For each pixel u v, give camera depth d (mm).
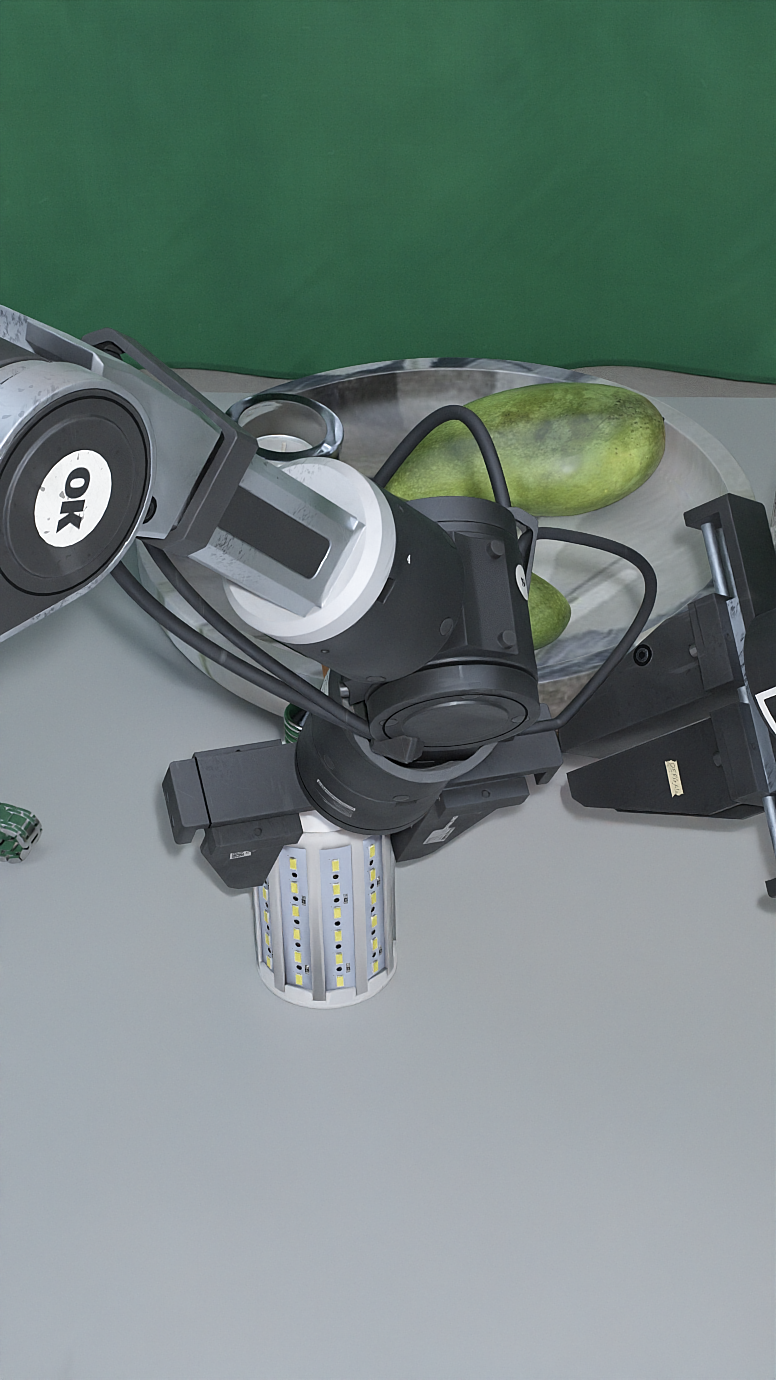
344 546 862
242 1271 1070
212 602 1401
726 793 1043
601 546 1013
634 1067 1155
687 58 1506
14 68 1518
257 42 1504
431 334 1589
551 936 1222
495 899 1242
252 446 803
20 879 1260
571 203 1556
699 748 1053
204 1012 1187
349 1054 1165
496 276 1568
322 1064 1160
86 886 1255
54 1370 1034
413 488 1445
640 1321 1047
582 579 1417
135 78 1524
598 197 1557
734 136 1523
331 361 1606
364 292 1579
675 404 1584
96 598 1439
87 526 734
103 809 1299
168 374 808
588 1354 1035
